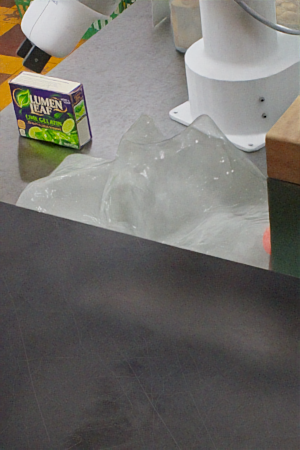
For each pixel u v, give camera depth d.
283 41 1.188
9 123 1.261
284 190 0.726
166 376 0.664
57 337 0.705
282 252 0.760
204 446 0.614
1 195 1.139
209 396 0.646
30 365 0.686
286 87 1.151
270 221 0.749
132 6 1.487
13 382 0.675
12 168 1.180
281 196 0.731
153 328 0.702
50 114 1.184
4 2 3.652
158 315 0.712
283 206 0.735
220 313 0.706
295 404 0.632
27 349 0.699
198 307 0.713
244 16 1.106
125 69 1.336
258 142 1.155
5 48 3.355
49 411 0.651
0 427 0.644
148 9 1.473
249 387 0.648
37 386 0.670
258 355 0.670
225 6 1.102
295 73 1.152
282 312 0.700
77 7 0.950
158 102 1.260
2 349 0.701
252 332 0.688
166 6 1.430
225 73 1.142
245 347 0.677
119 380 0.666
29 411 0.652
